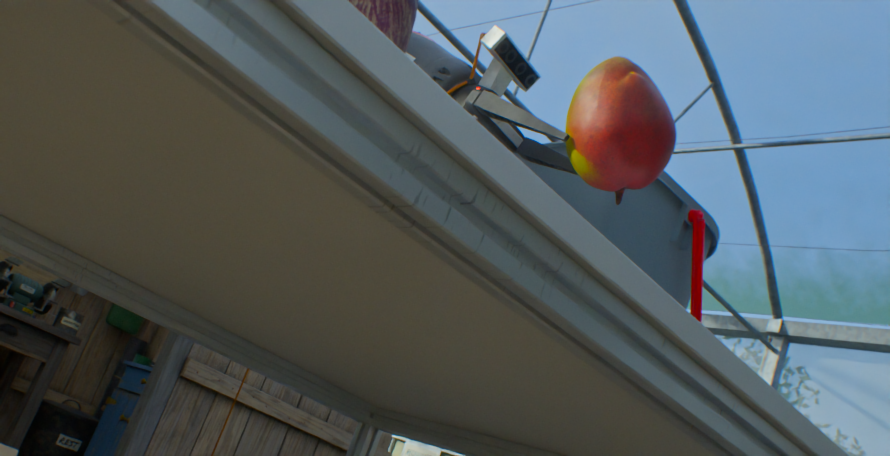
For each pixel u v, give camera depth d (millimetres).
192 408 3099
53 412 4860
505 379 1137
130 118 715
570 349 707
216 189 813
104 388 5485
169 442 3049
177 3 420
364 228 755
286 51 464
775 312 5636
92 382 5431
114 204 1030
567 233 615
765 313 5761
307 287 1062
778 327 5619
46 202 1170
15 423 4556
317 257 908
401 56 502
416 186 531
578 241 624
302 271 993
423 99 516
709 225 1131
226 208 862
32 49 652
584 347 701
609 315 677
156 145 756
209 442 3155
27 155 964
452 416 1644
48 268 1457
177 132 703
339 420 3549
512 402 1273
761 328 5729
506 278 595
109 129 764
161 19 422
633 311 693
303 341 1469
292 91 466
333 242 832
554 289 626
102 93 684
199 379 3077
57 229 1333
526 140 1011
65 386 5323
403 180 523
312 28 465
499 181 565
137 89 647
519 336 904
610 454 1376
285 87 463
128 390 4585
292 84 466
